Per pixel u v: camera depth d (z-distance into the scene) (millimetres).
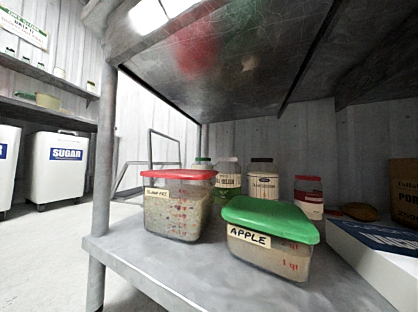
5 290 384
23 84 1160
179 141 1013
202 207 314
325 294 191
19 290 385
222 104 533
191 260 250
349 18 305
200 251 276
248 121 861
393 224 431
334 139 658
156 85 412
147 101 1337
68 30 1439
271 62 307
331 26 216
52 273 445
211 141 977
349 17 303
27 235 660
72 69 1473
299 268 196
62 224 780
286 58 294
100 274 322
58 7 1355
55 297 368
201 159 707
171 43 264
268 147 797
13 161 808
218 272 224
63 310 337
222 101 507
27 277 428
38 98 969
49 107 1003
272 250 215
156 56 298
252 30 234
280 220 238
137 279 222
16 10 1117
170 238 320
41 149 919
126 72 346
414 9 284
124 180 1420
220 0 183
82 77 1560
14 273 441
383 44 354
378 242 223
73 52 1479
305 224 220
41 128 1260
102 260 273
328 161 666
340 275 225
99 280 320
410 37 293
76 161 1092
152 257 255
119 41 277
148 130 642
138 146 1348
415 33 284
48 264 482
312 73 490
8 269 456
